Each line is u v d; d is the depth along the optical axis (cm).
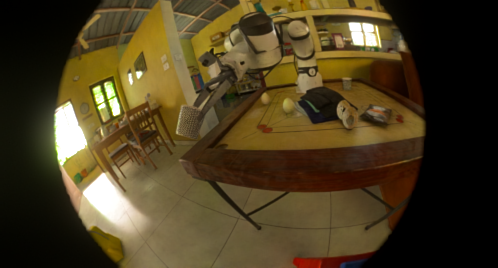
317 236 42.5
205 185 107.9
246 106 60.4
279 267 33.7
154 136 162.6
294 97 59.7
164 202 93.5
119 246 35.8
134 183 127.5
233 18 363.7
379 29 152.2
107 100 203.9
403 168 8.0
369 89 42.3
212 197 93.1
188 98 158.5
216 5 291.8
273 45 29.9
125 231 55.3
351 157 15.7
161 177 132.1
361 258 7.2
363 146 16.1
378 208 32.6
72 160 145.7
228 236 59.2
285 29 54.5
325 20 69.0
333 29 253.6
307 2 239.3
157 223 70.4
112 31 136.6
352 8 40.1
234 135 40.5
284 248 43.7
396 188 21.5
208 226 68.1
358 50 55.7
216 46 437.3
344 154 17.1
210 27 410.1
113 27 128.6
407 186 14.4
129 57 169.2
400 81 32.3
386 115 19.1
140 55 151.8
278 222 60.7
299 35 44.3
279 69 96.1
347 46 62.8
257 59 34.0
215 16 364.3
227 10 347.9
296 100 54.8
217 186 38.4
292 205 68.5
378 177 11.5
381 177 11.1
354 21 55.9
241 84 488.9
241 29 27.7
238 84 493.8
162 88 163.8
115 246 31.8
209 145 35.3
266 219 65.2
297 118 38.7
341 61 70.2
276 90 84.8
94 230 24.9
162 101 177.6
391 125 17.1
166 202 93.4
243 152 27.7
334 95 34.8
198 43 464.5
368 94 37.7
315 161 18.7
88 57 120.9
